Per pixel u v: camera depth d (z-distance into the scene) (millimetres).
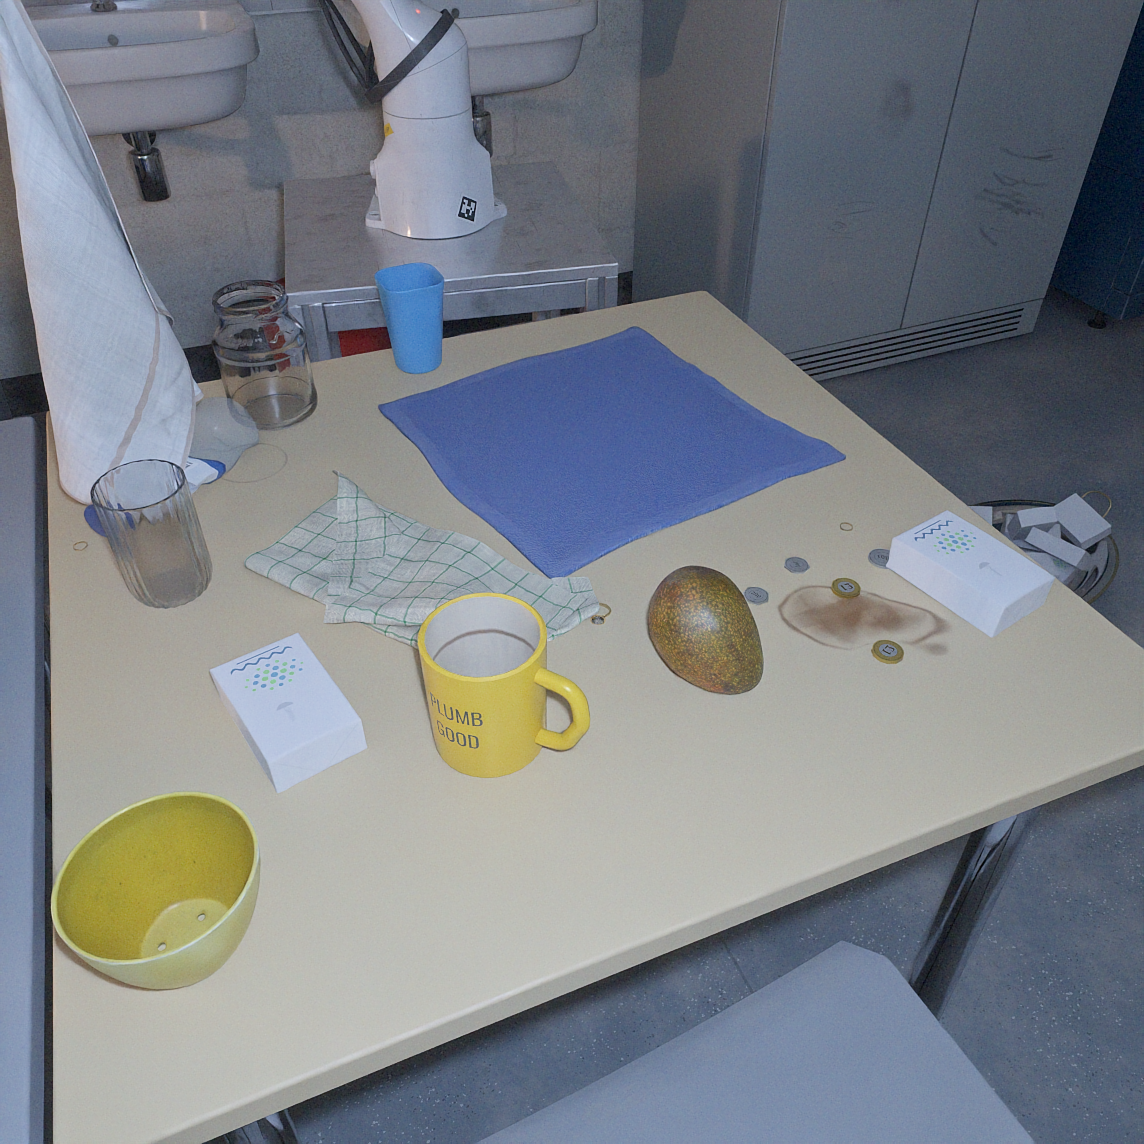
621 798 636
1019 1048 1238
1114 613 1844
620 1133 743
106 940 534
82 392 756
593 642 745
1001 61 2120
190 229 2285
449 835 615
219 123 2180
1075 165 2370
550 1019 1264
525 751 642
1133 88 2414
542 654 607
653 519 855
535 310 1234
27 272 720
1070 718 687
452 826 620
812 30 1915
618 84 2466
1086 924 1365
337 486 902
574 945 559
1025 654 735
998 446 2277
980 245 2405
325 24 2146
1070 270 2701
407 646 743
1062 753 664
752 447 940
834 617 765
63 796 639
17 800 637
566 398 1013
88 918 528
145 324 766
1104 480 2172
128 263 752
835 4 1902
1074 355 2607
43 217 697
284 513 871
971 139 2209
